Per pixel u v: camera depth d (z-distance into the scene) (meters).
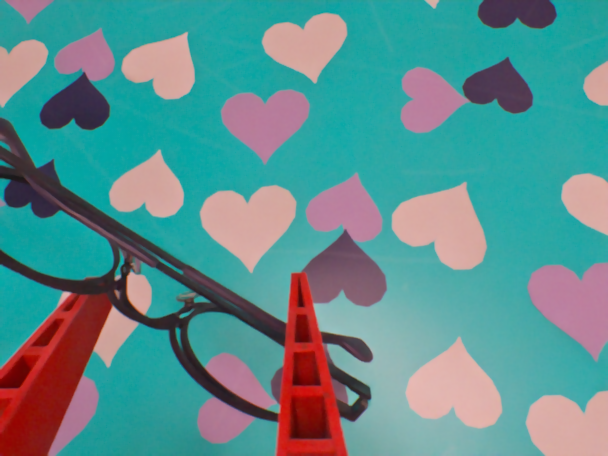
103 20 0.399
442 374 0.296
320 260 0.323
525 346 0.296
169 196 0.347
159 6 0.398
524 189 0.325
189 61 0.379
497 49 0.358
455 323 0.304
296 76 0.366
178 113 0.366
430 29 0.368
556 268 0.308
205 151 0.355
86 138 0.367
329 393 0.093
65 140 0.369
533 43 0.356
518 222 0.319
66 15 0.404
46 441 0.103
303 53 0.372
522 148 0.333
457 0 0.373
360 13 0.378
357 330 0.308
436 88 0.353
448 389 0.293
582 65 0.348
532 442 0.281
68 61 0.390
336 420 0.088
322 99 0.359
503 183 0.327
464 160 0.335
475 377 0.294
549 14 0.362
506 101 0.345
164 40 0.387
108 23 0.397
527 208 0.321
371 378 0.299
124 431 0.303
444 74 0.355
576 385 0.287
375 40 0.369
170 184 0.350
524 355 0.295
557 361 0.292
